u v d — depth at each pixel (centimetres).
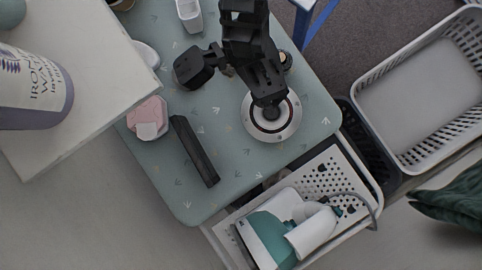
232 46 65.3
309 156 173.0
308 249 68.4
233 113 89.3
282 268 67.3
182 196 90.1
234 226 85.9
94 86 55.4
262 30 63.3
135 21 90.8
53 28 55.8
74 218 62.3
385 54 171.1
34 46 56.0
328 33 172.7
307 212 82.0
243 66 70.4
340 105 155.3
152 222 87.3
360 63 171.8
